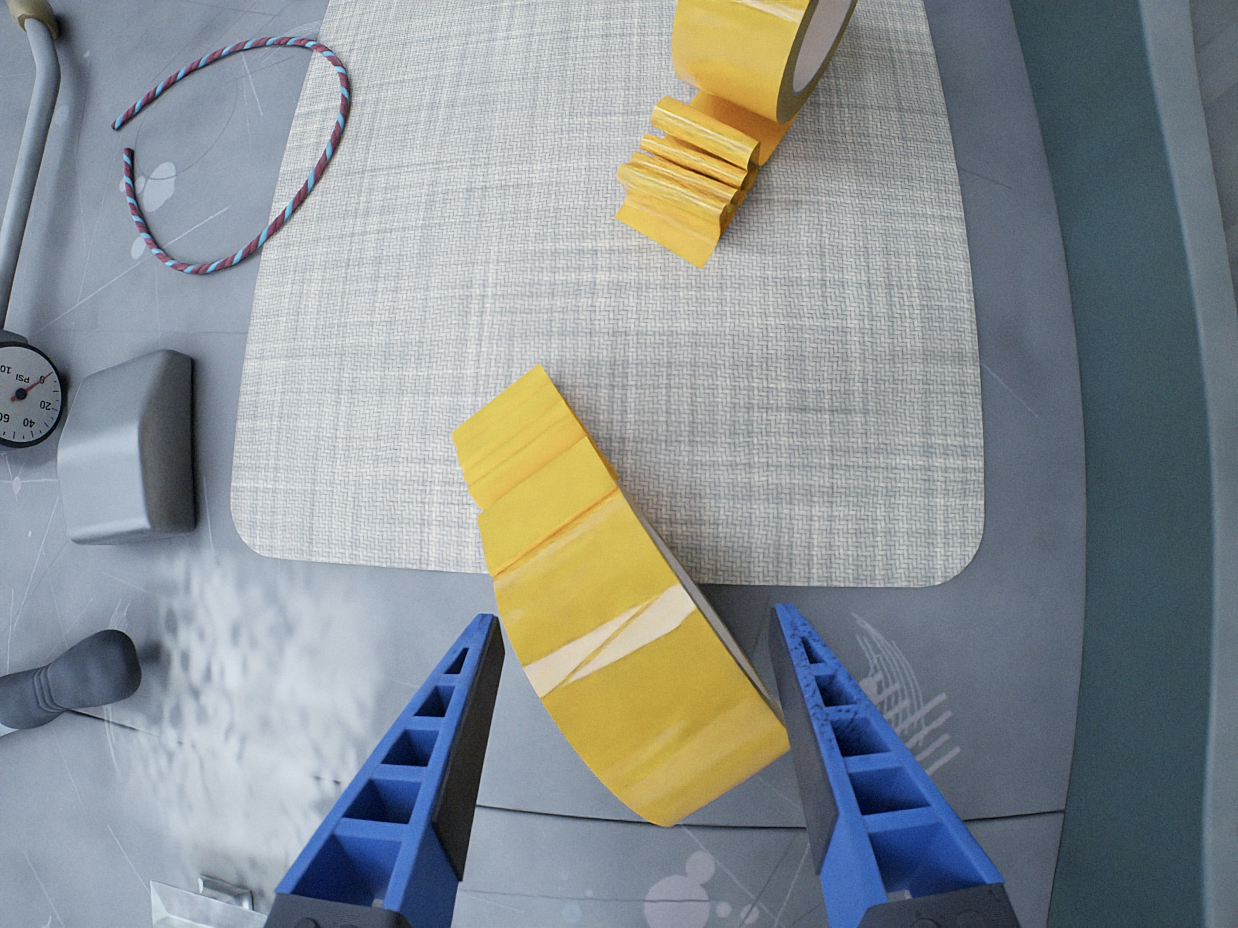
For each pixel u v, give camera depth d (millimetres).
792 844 209
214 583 241
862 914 80
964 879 83
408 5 258
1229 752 133
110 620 246
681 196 210
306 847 90
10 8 270
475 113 246
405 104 251
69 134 280
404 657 230
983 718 207
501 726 224
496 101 246
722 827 213
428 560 230
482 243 239
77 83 284
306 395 241
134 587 245
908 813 93
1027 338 218
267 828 228
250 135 262
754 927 207
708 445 224
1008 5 231
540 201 239
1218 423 142
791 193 229
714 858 212
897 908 77
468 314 237
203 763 234
